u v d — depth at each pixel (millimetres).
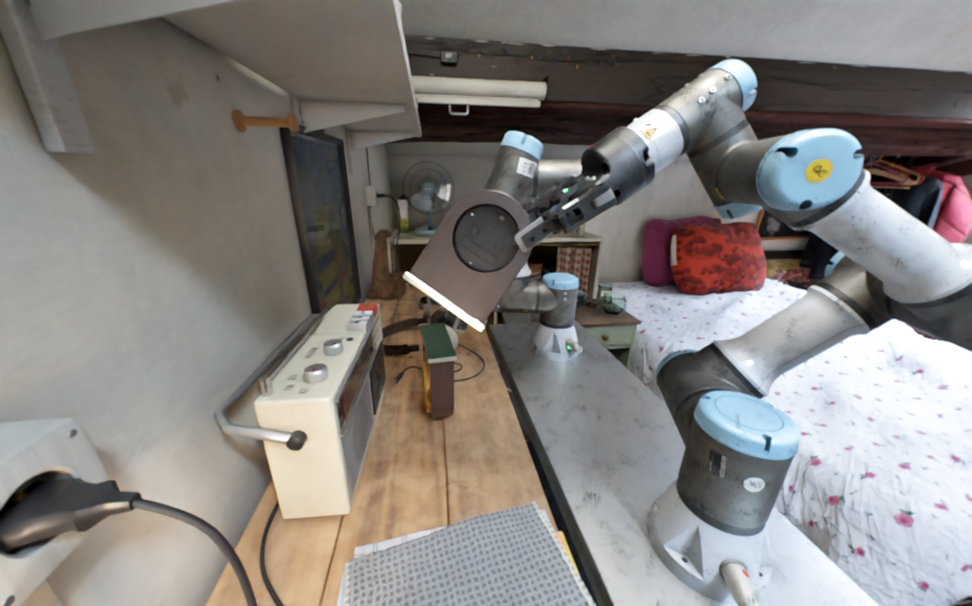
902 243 292
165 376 318
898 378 1337
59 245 232
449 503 448
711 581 377
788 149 280
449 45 1305
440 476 488
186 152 356
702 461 374
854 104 1596
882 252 300
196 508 352
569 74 1395
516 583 348
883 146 1853
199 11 300
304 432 374
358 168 1218
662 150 373
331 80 509
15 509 175
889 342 1532
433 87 1288
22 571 172
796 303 434
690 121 368
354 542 398
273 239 545
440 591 341
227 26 329
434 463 510
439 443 548
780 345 424
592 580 429
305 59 419
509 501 451
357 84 529
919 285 303
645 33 1318
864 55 1483
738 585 350
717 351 460
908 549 781
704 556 381
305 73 476
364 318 543
